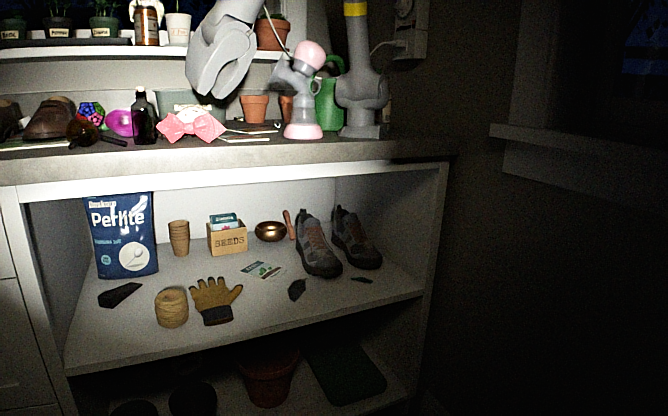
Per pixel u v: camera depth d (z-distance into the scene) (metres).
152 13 0.953
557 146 0.604
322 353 1.232
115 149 0.577
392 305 1.154
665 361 0.490
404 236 1.057
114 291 0.868
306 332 1.322
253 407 1.034
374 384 1.100
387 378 1.161
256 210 1.335
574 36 0.618
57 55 0.818
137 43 0.965
